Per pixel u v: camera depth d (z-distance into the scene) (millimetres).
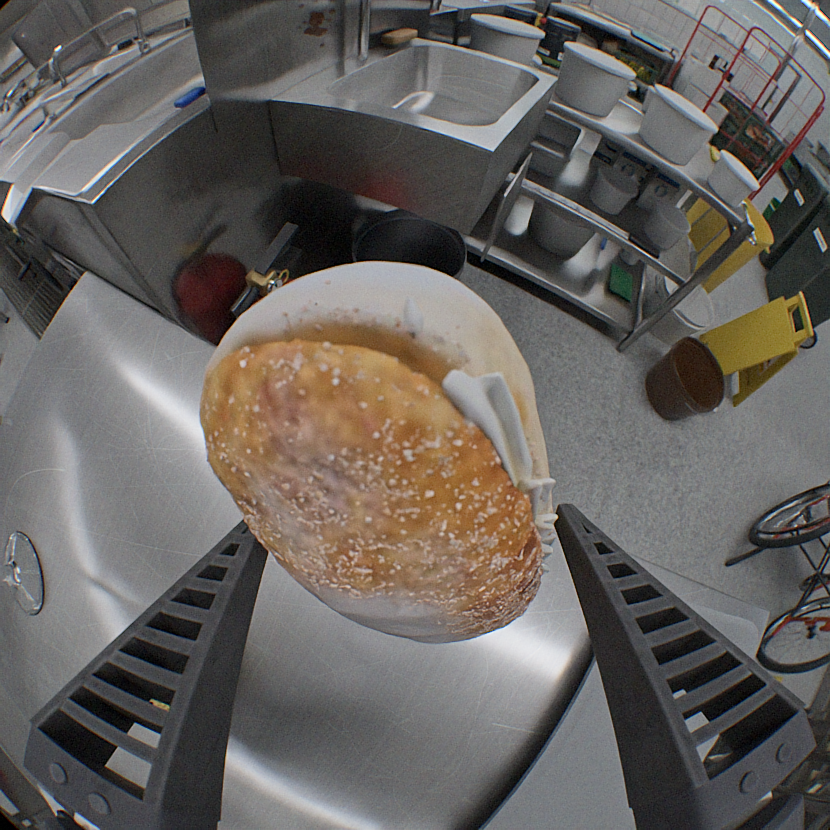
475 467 54
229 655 55
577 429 1178
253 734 156
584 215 909
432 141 368
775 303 963
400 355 53
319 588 66
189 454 210
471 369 53
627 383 1256
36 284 1146
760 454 1245
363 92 461
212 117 307
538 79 467
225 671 52
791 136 2389
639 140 633
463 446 52
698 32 1186
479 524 59
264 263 488
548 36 631
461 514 56
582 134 928
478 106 588
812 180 992
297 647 182
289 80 367
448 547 59
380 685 180
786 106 2054
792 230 1333
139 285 397
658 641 51
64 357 217
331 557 60
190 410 219
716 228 1052
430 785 155
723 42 1098
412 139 375
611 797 146
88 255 398
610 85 538
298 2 247
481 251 1235
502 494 58
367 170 449
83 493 189
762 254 1707
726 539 1104
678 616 56
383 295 50
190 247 420
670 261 905
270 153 453
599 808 142
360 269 53
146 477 201
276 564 197
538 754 157
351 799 145
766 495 1184
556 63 712
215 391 52
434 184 431
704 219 1088
